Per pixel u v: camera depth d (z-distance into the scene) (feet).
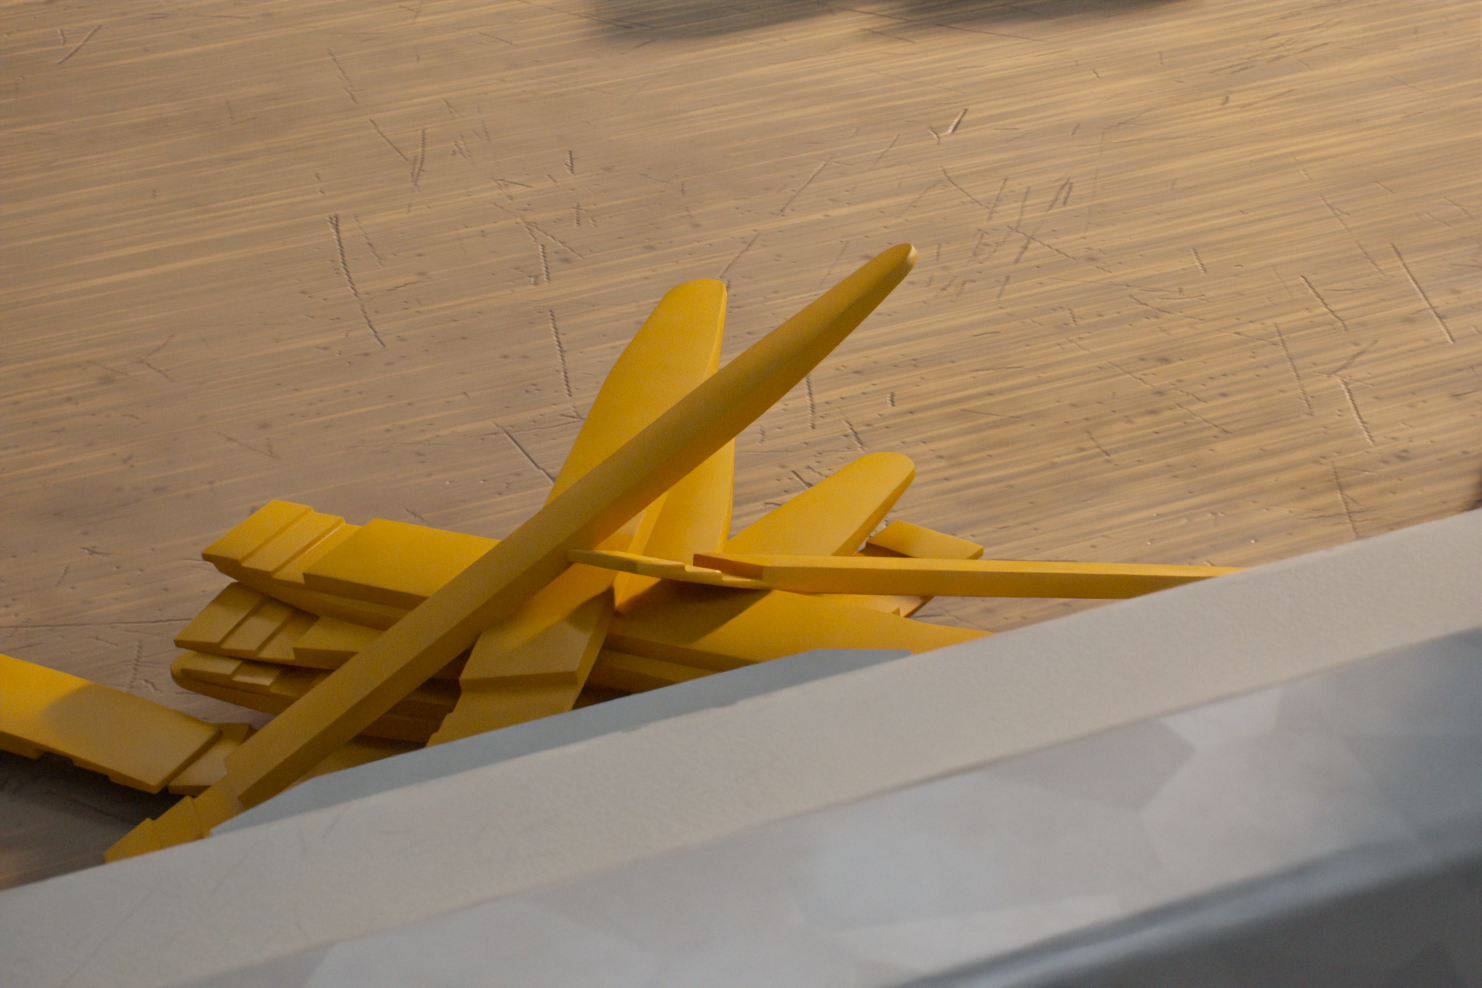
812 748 0.809
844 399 1.859
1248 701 0.524
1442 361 1.897
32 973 0.737
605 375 1.881
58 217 2.045
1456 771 0.509
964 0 2.332
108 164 2.107
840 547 1.588
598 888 0.484
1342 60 2.248
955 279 1.980
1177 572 1.614
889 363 1.893
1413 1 2.333
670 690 1.015
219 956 0.742
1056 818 0.498
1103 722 0.819
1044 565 1.592
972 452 1.810
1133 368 1.889
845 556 1.594
